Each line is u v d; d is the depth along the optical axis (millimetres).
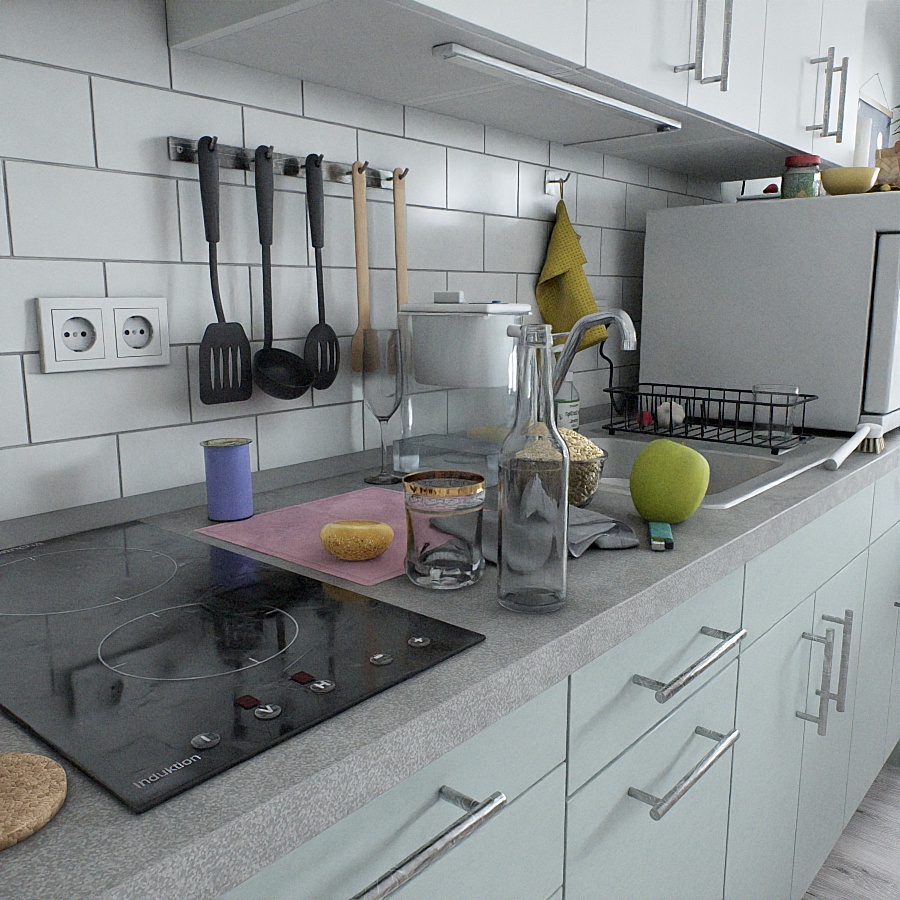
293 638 635
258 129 1084
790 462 1308
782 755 1240
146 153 972
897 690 1852
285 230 1136
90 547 865
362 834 543
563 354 1365
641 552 861
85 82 910
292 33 928
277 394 1072
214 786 453
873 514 1494
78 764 466
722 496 1089
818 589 1285
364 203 1193
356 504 1057
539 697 692
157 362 1004
